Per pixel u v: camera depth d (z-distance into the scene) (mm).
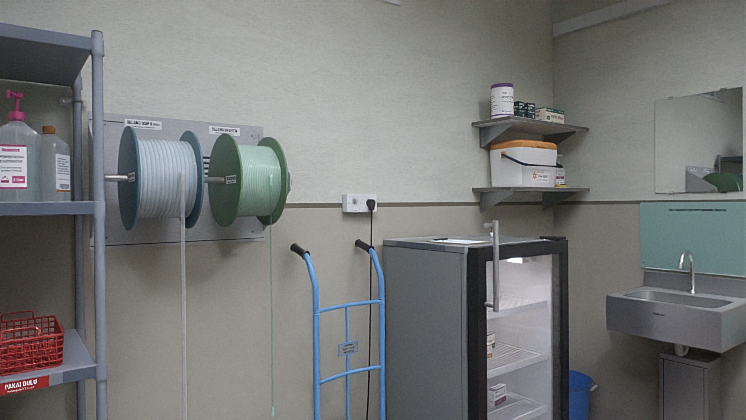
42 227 1560
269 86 2018
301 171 2105
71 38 1188
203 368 1860
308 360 2125
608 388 2911
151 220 1748
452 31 2642
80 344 1402
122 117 1692
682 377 2437
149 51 1747
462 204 2687
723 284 2420
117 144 1683
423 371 2105
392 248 2264
